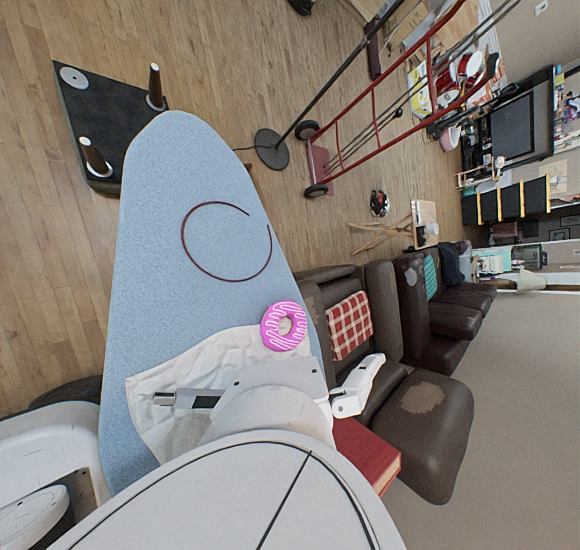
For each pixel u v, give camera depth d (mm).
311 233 1588
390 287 1219
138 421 252
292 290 415
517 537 692
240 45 1224
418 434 709
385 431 759
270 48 1364
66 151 765
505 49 3175
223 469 53
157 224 270
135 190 255
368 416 875
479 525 734
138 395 252
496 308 2574
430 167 3399
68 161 767
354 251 1894
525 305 2517
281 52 1423
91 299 802
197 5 1070
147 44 929
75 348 773
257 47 1300
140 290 257
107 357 237
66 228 762
